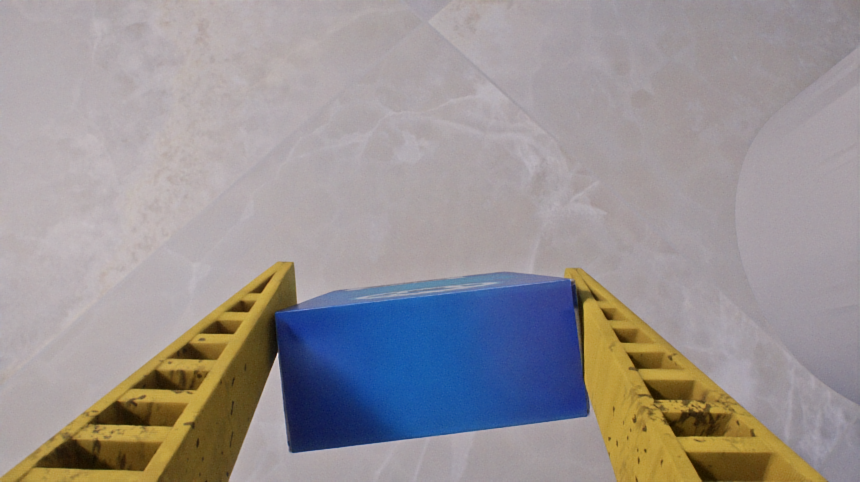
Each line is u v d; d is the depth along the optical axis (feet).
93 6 1.405
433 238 1.347
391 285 0.659
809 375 1.358
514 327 0.417
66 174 1.297
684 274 1.388
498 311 0.417
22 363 1.191
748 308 1.384
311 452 1.206
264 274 0.457
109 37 1.389
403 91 1.432
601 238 1.389
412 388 0.412
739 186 1.447
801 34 1.601
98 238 1.270
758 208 1.341
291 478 1.190
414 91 1.435
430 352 0.414
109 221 1.281
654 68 1.523
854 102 1.083
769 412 1.326
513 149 1.423
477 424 0.413
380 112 1.412
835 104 1.146
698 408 0.306
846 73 1.167
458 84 1.452
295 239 1.314
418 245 1.339
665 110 1.495
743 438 0.283
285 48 1.429
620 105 1.484
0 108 1.319
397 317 0.413
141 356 1.219
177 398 0.303
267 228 1.314
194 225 1.298
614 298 0.432
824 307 1.186
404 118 1.414
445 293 0.419
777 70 1.562
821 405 1.343
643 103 1.493
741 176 1.453
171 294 1.256
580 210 1.402
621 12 1.556
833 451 1.318
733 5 1.601
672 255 1.397
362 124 1.399
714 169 1.467
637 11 1.562
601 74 1.501
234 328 0.388
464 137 1.418
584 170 1.429
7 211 1.264
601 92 1.488
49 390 1.183
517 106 1.454
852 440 1.329
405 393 0.412
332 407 0.409
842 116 1.107
